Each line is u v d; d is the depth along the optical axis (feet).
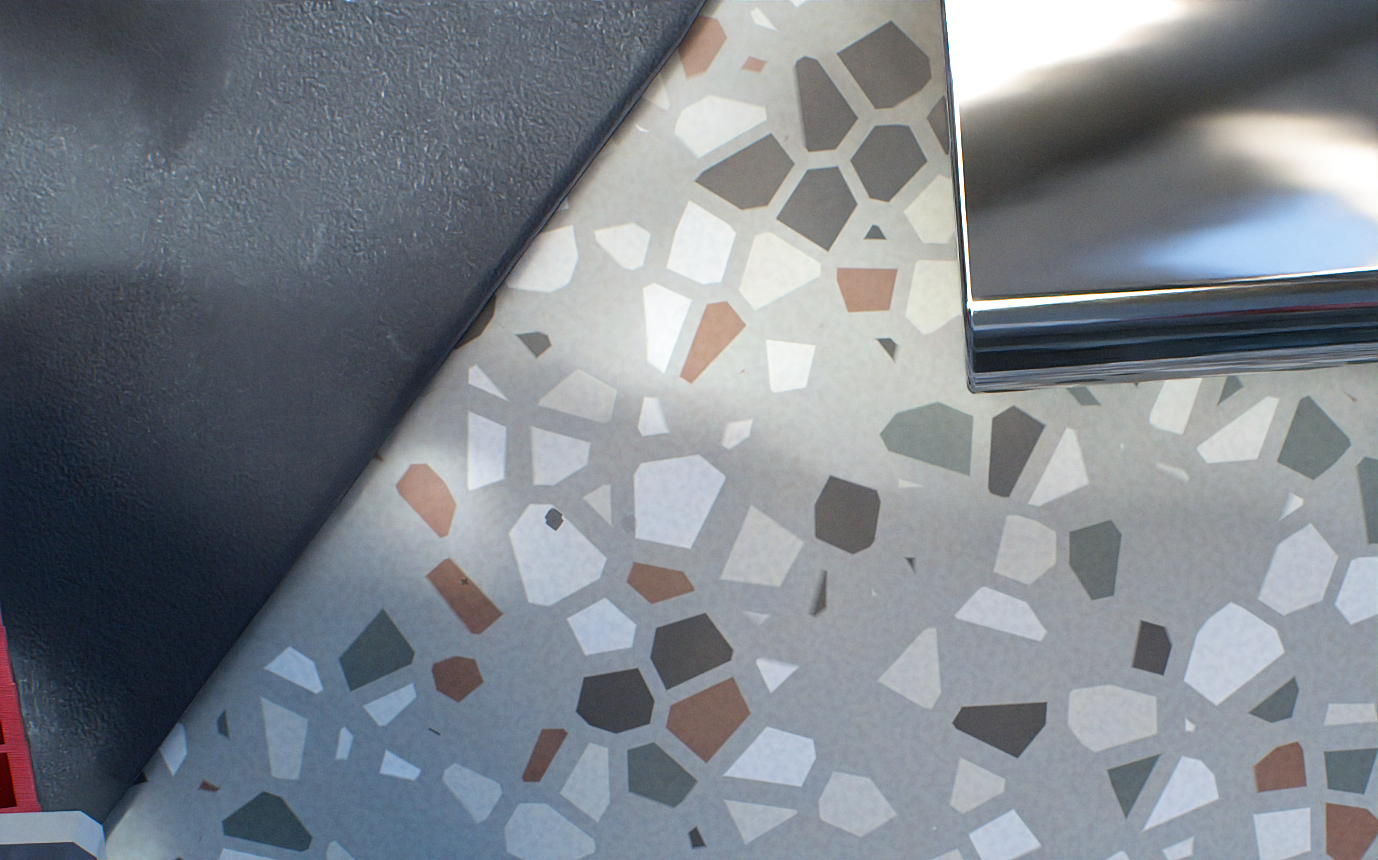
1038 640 1.385
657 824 1.392
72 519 1.364
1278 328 1.286
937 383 1.372
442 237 1.353
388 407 1.360
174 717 1.374
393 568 1.378
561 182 1.351
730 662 1.384
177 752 1.386
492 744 1.387
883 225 1.364
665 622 1.382
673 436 1.373
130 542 1.366
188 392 1.359
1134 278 1.281
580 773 1.389
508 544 1.377
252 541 1.366
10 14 1.340
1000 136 1.279
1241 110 1.278
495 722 1.386
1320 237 1.280
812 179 1.361
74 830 0.921
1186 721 1.390
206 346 1.357
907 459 1.375
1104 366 1.296
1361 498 1.380
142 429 1.360
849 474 1.376
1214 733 1.390
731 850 1.394
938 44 1.356
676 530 1.378
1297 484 1.379
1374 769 1.393
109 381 1.358
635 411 1.372
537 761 1.388
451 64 1.344
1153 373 1.302
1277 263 1.280
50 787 1.377
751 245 1.364
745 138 1.359
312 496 1.364
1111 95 1.278
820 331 1.369
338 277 1.354
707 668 1.385
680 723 1.387
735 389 1.371
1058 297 1.281
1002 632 1.384
